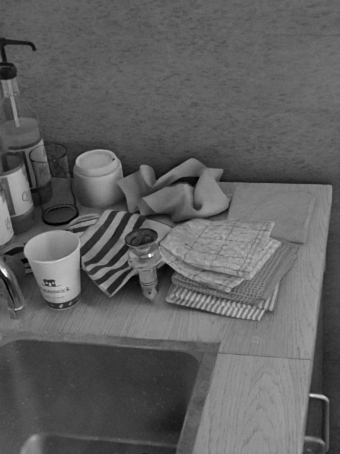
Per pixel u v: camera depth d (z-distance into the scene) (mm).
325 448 1451
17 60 1648
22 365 1352
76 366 1331
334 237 1716
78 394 1362
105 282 1355
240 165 1670
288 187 1628
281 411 1144
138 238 1326
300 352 1237
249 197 1584
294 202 1555
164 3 1517
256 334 1281
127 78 1617
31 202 1576
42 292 1369
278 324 1295
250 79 1563
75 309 1377
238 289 1346
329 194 1593
